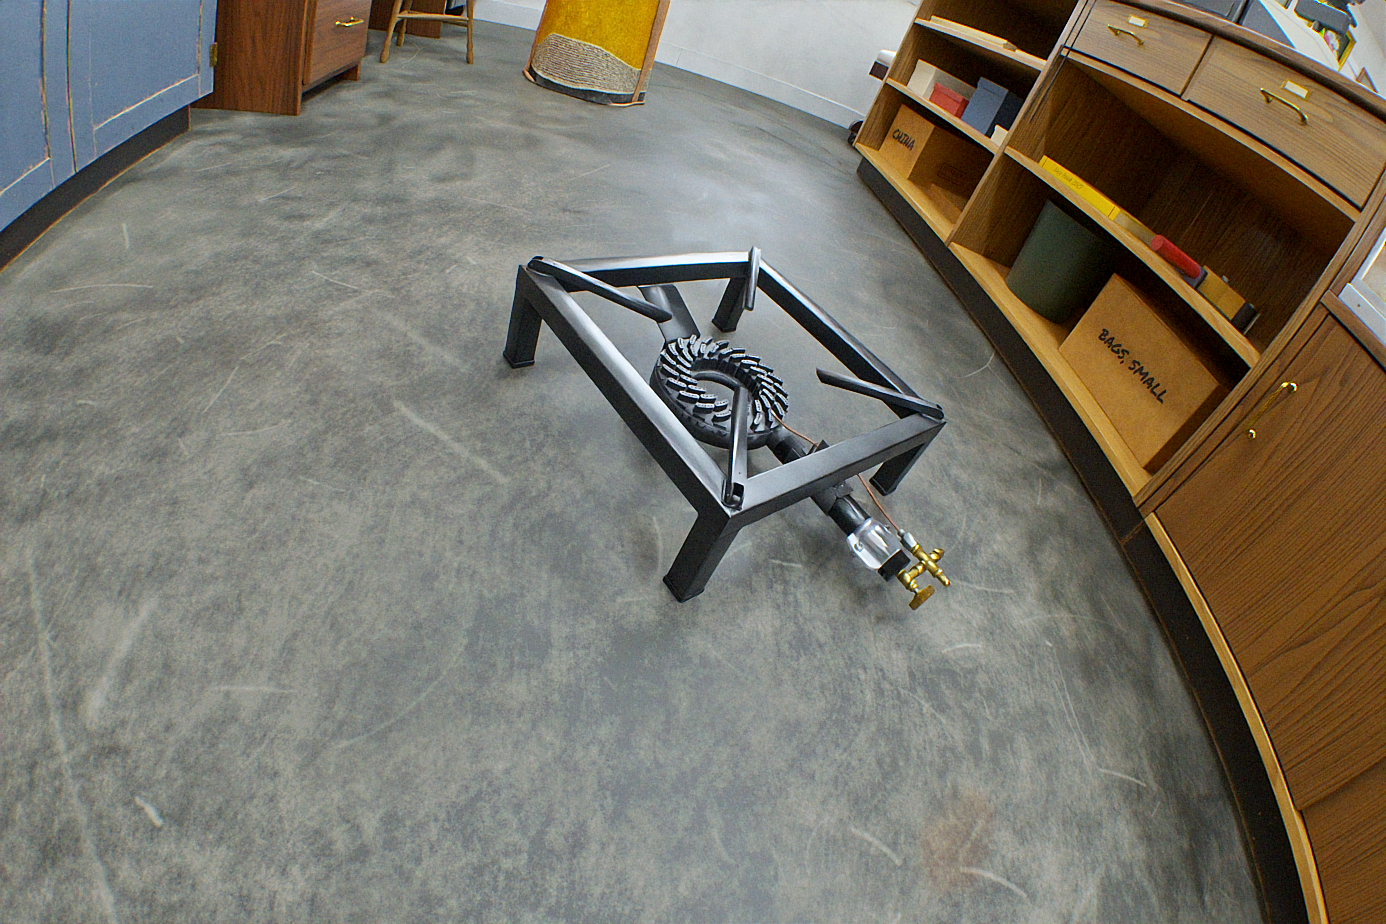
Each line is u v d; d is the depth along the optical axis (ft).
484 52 6.400
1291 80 1.820
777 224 4.708
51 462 1.389
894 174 6.369
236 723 1.216
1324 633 1.725
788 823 1.534
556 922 1.189
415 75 5.027
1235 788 2.060
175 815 1.002
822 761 1.700
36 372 1.551
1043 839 1.691
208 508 1.561
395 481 1.888
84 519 1.343
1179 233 4.285
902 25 8.632
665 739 1.608
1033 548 2.816
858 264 4.697
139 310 1.952
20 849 0.709
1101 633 2.545
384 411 2.070
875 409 3.176
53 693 1.008
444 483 1.952
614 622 1.816
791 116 8.888
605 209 3.850
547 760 1.462
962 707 1.996
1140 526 3.049
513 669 1.605
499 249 3.082
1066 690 2.212
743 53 9.037
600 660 1.714
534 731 1.505
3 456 1.299
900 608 2.237
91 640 1.152
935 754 1.827
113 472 1.484
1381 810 1.185
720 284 3.583
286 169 3.067
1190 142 3.437
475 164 3.795
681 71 8.940
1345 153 1.597
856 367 2.614
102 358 1.730
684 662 1.798
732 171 5.401
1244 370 3.637
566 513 2.041
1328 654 1.680
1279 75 1.892
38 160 1.632
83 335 1.754
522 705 1.543
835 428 2.919
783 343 3.328
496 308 2.706
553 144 4.497
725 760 1.617
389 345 2.311
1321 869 1.364
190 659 1.262
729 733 1.679
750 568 2.139
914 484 2.826
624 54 5.545
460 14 7.769
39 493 1.307
